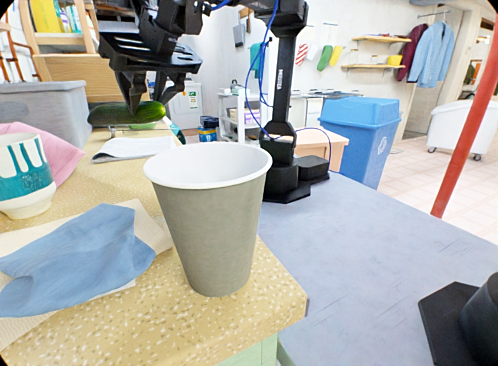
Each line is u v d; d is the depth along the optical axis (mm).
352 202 595
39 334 159
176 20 287
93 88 778
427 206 1976
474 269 387
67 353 149
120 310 176
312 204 588
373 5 2601
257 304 180
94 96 791
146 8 300
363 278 373
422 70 2875
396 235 471
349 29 2586
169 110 4609
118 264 196
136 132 746
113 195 349
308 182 686
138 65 298
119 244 218
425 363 261
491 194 2161
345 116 1800
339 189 662
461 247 436
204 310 176
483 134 2837
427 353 271
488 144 2843
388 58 2928
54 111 465
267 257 227
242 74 2918
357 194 634
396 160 3035
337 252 428
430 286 357
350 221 518
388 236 469
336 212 552
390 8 2720
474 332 259
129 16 4278
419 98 4296
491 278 268
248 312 174
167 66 336
